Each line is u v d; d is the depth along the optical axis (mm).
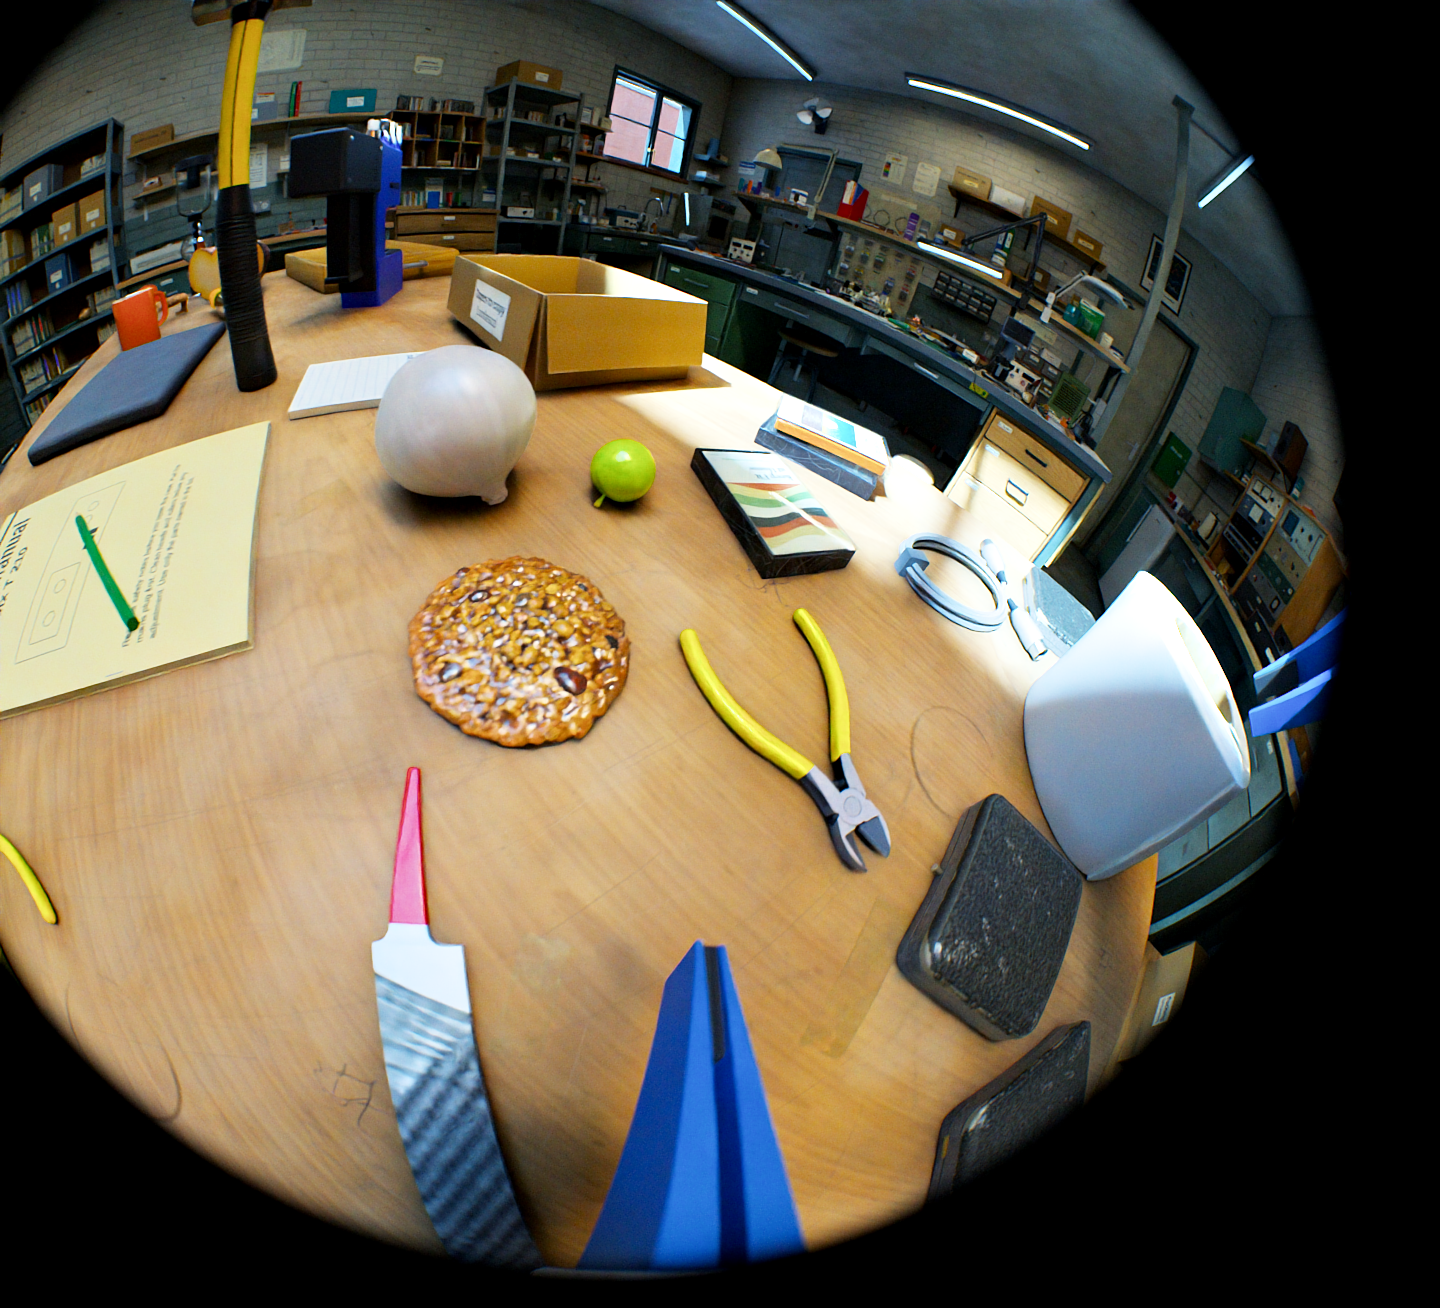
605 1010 77
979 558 265
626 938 96
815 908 104
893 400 1988
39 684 74
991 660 203
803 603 218
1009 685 188
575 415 336
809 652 193
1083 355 1870
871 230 1564
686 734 154
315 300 565
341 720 132
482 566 191
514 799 126
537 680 151
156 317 393
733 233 3826
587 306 325
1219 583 592
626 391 391
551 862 112
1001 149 1584
